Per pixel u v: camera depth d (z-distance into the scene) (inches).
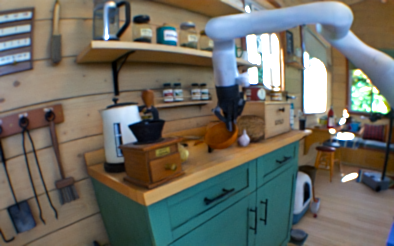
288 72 80.48
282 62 73.60
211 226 29.82
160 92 38.28
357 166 133.87
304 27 85.33
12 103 19.69
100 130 31.61
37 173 24.86
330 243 63.37
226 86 23.78
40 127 23.93
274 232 50.55
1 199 20.77
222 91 24.34
